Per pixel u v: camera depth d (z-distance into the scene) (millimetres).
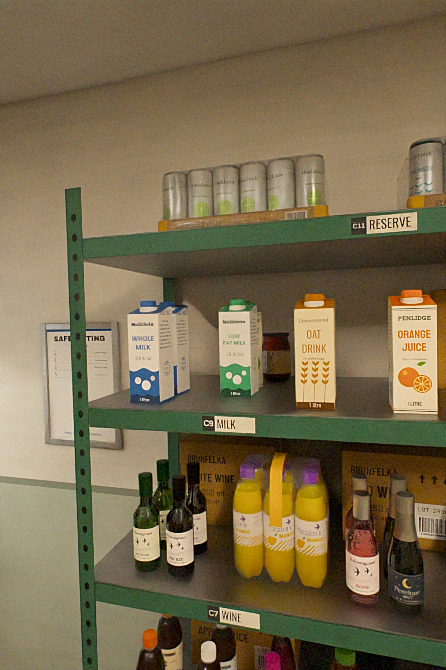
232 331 907
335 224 705
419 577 742
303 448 1232
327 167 1183
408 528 750
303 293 1215
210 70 1268
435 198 755
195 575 875
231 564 911
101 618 1450
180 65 1276
